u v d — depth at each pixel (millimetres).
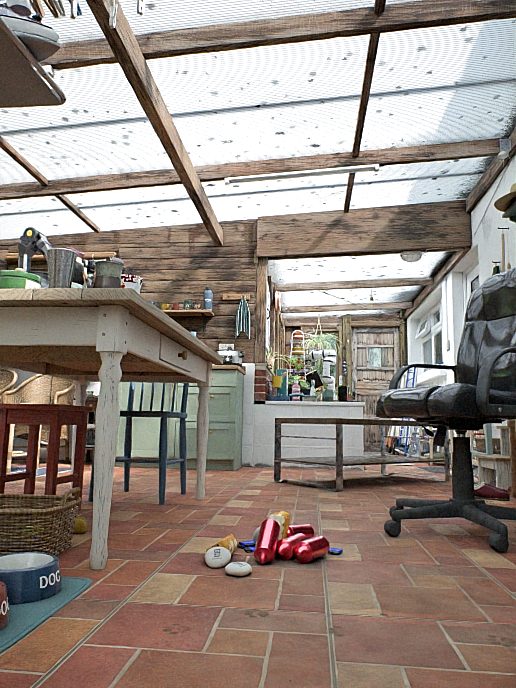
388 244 4935
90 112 3348
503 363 2120
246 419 4866
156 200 4661
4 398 4518
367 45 2861
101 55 2708
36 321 1503
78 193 4204
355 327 8249
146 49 2685
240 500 2688
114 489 3005
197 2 2524
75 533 1798
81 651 889
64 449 5003
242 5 2553
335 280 6268
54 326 1495
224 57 2905
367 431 8014
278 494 2943
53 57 2736
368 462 3368
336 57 2944
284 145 3842
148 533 1840
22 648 896
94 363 2093
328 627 1024
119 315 1465
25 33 695
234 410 4396
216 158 3984
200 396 2738
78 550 1578
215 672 824
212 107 3351
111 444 1428
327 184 4496
